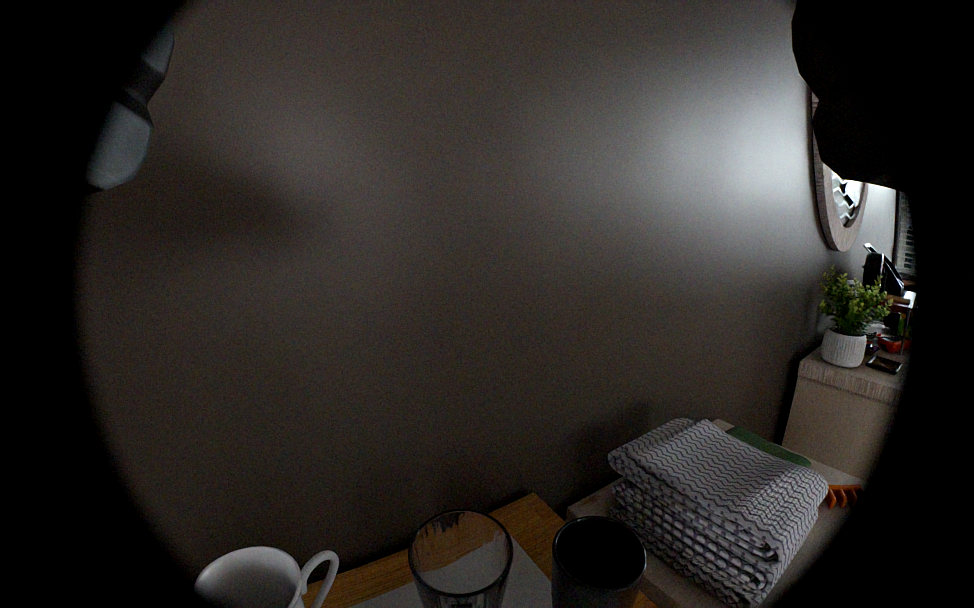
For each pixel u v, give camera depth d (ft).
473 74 1.182
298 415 1.077
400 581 1.155
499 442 1.514
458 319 1.312
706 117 1.908
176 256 0.849
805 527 1.105
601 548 1.023
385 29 1.014
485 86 1.211
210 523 0.974
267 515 1.066
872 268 3.451
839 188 3.351
